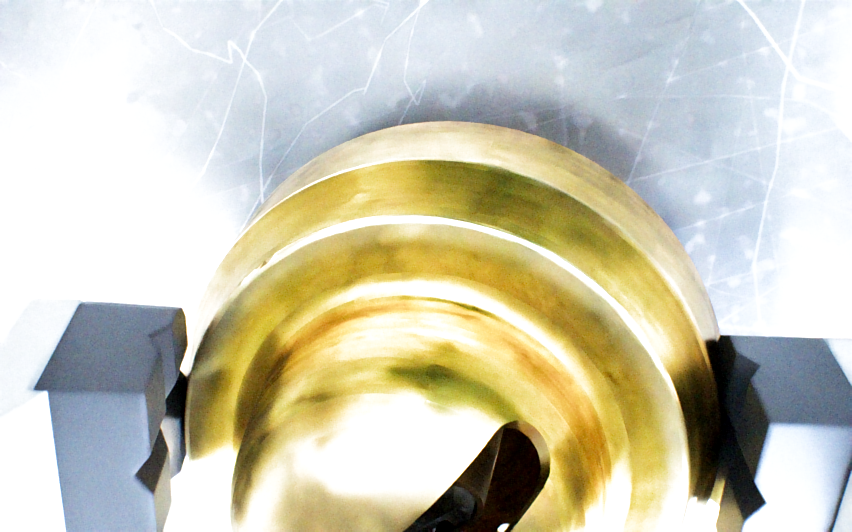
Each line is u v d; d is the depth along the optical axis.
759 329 0.122
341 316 0.097
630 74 0.115
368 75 0.121
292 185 0.108
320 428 0.085
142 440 0.093
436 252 0.095
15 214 0.135
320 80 0.122
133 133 0.129
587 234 0.097
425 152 0.102
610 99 0.117
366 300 0.097
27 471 0.091
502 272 0.095
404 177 0.099
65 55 0.127
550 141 0.109
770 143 0.115
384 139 0.108
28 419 0.089
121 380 0.092
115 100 0.128
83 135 0.130
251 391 0.103
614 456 0.098
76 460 0.094
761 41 0.112
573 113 0.118
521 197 0.098
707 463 0.103
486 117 0.120
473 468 0.092
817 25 0.110
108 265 0.135
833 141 0.114
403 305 0.095
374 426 0.084
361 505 0.083
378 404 0.085
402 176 0.100
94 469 0.095
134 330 0.099
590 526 0.091
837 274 0.118
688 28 0.113
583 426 0.093
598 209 0.100
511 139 0.107
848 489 0.095
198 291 0.134
